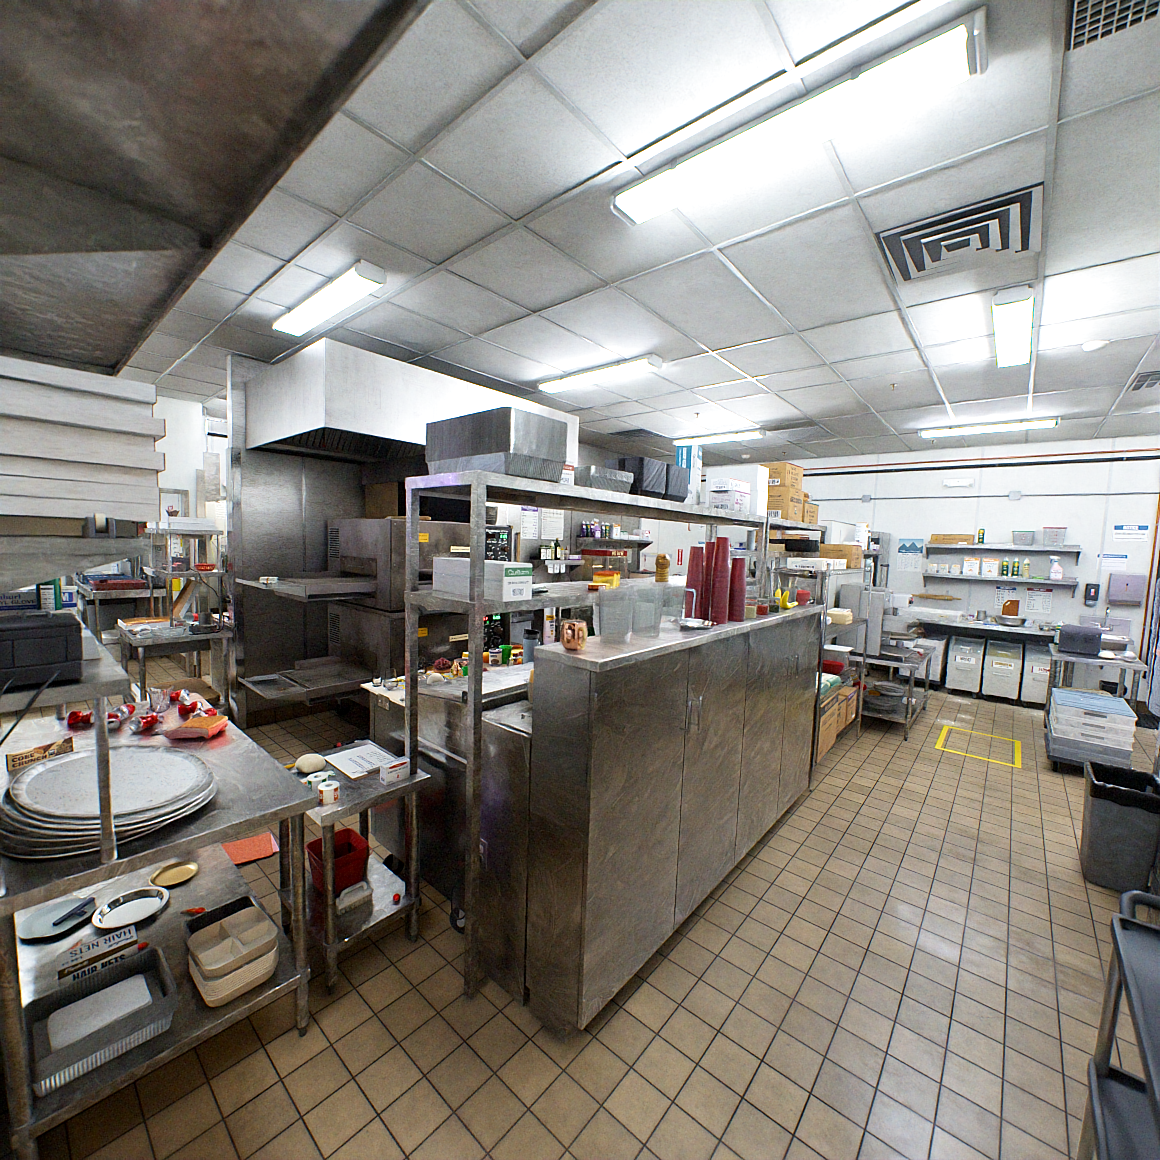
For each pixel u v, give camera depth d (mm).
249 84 672
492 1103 1536
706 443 7118
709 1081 1622
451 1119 1487
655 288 2842
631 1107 1538
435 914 2319
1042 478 6205
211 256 1058
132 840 1376
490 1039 1739
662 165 1905
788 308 3017
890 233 2245
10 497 1245
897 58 1393
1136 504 5685
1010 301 2664
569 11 1348
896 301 2873
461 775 2052
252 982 1614
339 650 4629
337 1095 1538
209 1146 1387
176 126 746
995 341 3346
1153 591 5626
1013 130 1665
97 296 1314
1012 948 2209
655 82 1555
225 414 6284
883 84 1445
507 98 1631
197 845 1416
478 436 1858
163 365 4441
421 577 4873
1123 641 5532
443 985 1947
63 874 1226
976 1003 1929
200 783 1583
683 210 2162
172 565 4122
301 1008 1700
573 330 3455
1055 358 3580
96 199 895
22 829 1273
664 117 1685
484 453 1841
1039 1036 1795
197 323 3511
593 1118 1504
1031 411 4914
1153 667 2560
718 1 1307
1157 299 2696
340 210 2233
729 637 2302
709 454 7964
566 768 1669
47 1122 1227
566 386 4475
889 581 7339
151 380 4906
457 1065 1646
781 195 2043
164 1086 1535
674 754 2001
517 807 1836
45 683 1141
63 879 1209
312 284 2916
